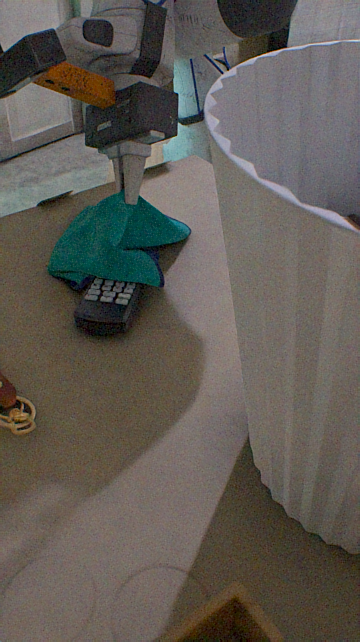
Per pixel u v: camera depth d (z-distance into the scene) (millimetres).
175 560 379
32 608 354
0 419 465
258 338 313
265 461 400
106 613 353
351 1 2941
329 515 364
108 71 572
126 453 443
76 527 395
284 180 405
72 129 2628
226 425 466
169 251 656
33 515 401
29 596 359
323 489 346
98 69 584
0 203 2164
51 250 651
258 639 243
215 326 559
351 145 414
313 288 239
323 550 387
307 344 266
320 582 371
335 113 402
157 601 359
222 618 253
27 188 2258
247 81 341
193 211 726
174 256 648
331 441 305
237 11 570
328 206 436
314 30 2925
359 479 315
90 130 613
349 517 354
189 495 417
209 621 244
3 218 702
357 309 227
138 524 398
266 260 255
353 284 217
